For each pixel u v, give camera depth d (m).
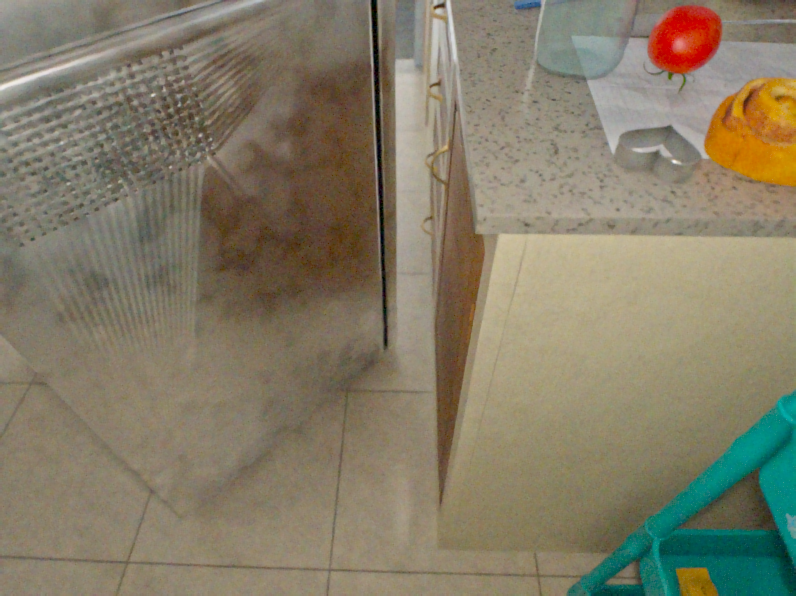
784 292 0.410
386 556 0.984
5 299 0.522
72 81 0.461
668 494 0.743
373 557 0.983
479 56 0.529
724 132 0.382
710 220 0.354
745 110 0.377
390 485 1.077
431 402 1.207
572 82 0.488
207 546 1.000
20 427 1.176
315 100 0.675
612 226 0.361
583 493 0.748
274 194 0.712
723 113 0.398
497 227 0.365
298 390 1.045
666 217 0.354
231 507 1.050
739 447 0.439
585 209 0.360
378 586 0.949
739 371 0.497
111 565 0.978
